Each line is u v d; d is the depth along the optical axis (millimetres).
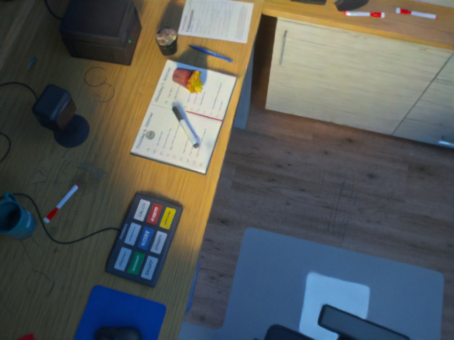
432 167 2036
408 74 1591
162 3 1453
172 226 1171
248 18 1430
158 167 1251
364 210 1966
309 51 1605
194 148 1250
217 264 1886
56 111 1121
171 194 1223
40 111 1114
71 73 1361
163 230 1167
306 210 1967
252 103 2157
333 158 2054
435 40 1398
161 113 1296
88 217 1201
